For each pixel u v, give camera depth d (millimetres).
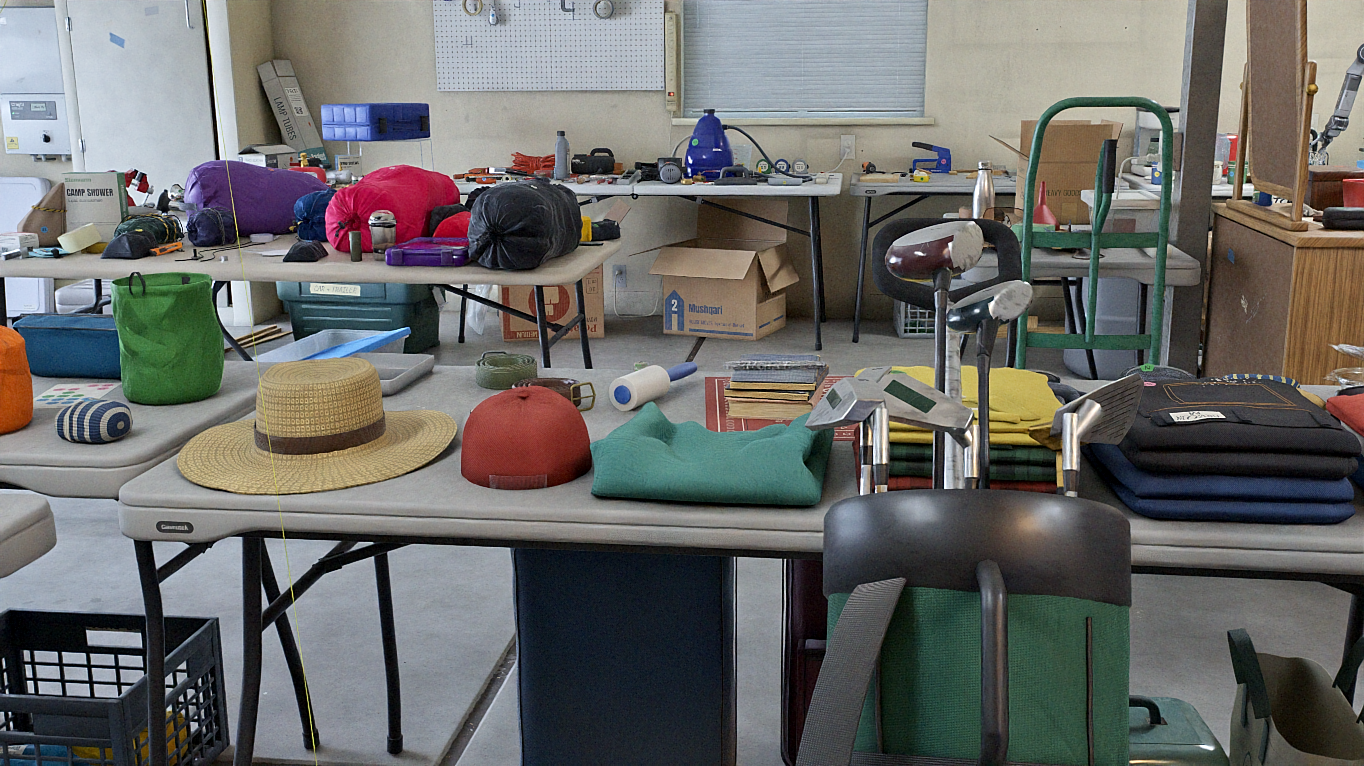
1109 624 983
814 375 2001
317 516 1621
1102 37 6313
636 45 6611
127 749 2180
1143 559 1495
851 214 6654
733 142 6653
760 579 3326
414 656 2907
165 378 2066
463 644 2965
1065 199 4322
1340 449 1478
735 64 6609
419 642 2977
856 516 1020
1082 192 4119
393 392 2128
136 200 6614
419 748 2514
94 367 2249
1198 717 2170
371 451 1787
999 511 963
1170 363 3957
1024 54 6376
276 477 1691
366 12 6755
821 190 5806
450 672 2828
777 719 2613
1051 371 5556
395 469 1721
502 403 1711
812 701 946
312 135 6837
